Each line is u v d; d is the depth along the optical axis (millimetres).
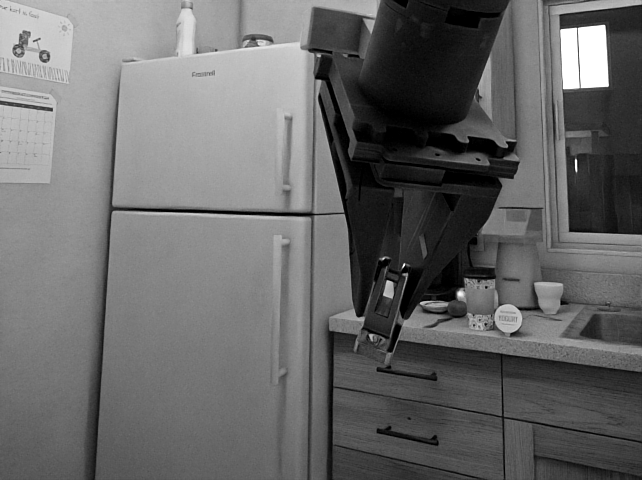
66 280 2000
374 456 1690
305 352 1703
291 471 1648
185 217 1933
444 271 2140
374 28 297
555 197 2177
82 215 2068
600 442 1442
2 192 1828
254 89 1874
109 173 2177
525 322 1739
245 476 1711
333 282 1862
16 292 1847
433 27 271
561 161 2193
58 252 1980
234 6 2868
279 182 1719
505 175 293
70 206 2030
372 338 299
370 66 297
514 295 1924
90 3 2150
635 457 1406
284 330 1715
